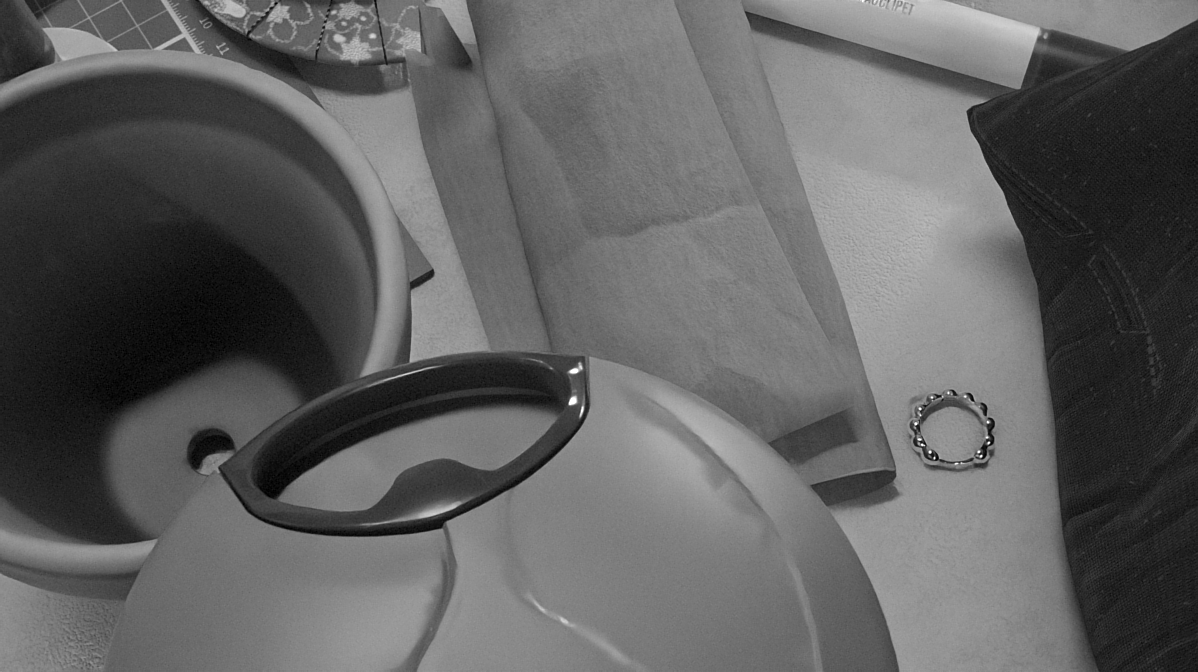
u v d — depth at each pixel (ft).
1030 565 1.424
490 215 1.562
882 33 1.580
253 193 1.324
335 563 0.945
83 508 1.394
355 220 1.244
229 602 0.942
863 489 1.449
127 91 1.265
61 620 1.435
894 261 1.535
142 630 0.954
